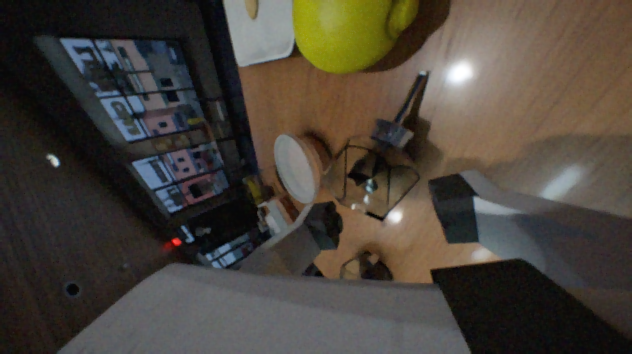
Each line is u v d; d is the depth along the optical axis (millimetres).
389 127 122
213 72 3563
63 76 2367
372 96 160
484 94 99
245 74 387
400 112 127
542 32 75
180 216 4569
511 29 82
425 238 169
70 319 1540
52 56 2230
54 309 1459
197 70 3375
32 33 2054
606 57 65
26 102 2138
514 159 98
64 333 1443
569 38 70
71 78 2419
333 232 73
